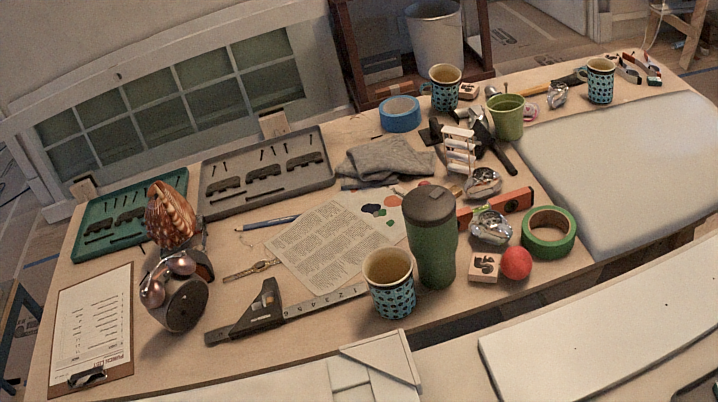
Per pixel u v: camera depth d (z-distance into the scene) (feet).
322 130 4.184
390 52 8.269
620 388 2.010
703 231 5.296
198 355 2.701
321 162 3.815
